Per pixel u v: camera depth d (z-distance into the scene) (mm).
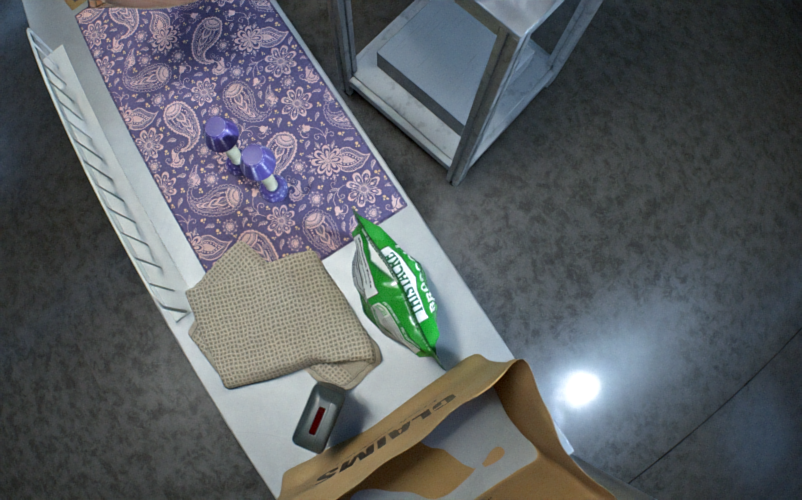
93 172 952
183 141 961
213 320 897
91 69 979
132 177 952
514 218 1963
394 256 729
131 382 1857
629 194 1984
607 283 1939
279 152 962
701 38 2083
